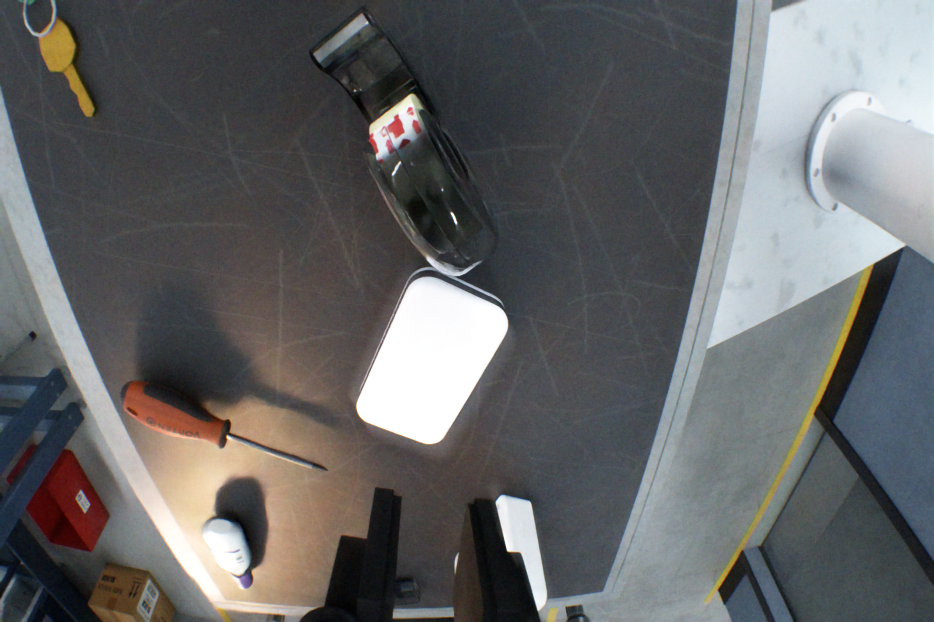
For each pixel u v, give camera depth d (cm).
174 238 22.9
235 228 22.8
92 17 17.3
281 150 21.0
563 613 224.7
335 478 31.6
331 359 26.7
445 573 37.8
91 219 22.1
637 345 26.8
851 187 35.2
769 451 170.8
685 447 165.2
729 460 171.2
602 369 27.6
